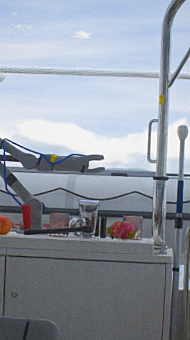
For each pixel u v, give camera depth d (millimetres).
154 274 3763
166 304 3757
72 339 3781
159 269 3763
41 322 1307
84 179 5295
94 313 3777
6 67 5650
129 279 3770
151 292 3763
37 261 3799
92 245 3788
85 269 3784
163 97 4254
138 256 3770
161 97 4257
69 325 3783
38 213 4093
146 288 3764
